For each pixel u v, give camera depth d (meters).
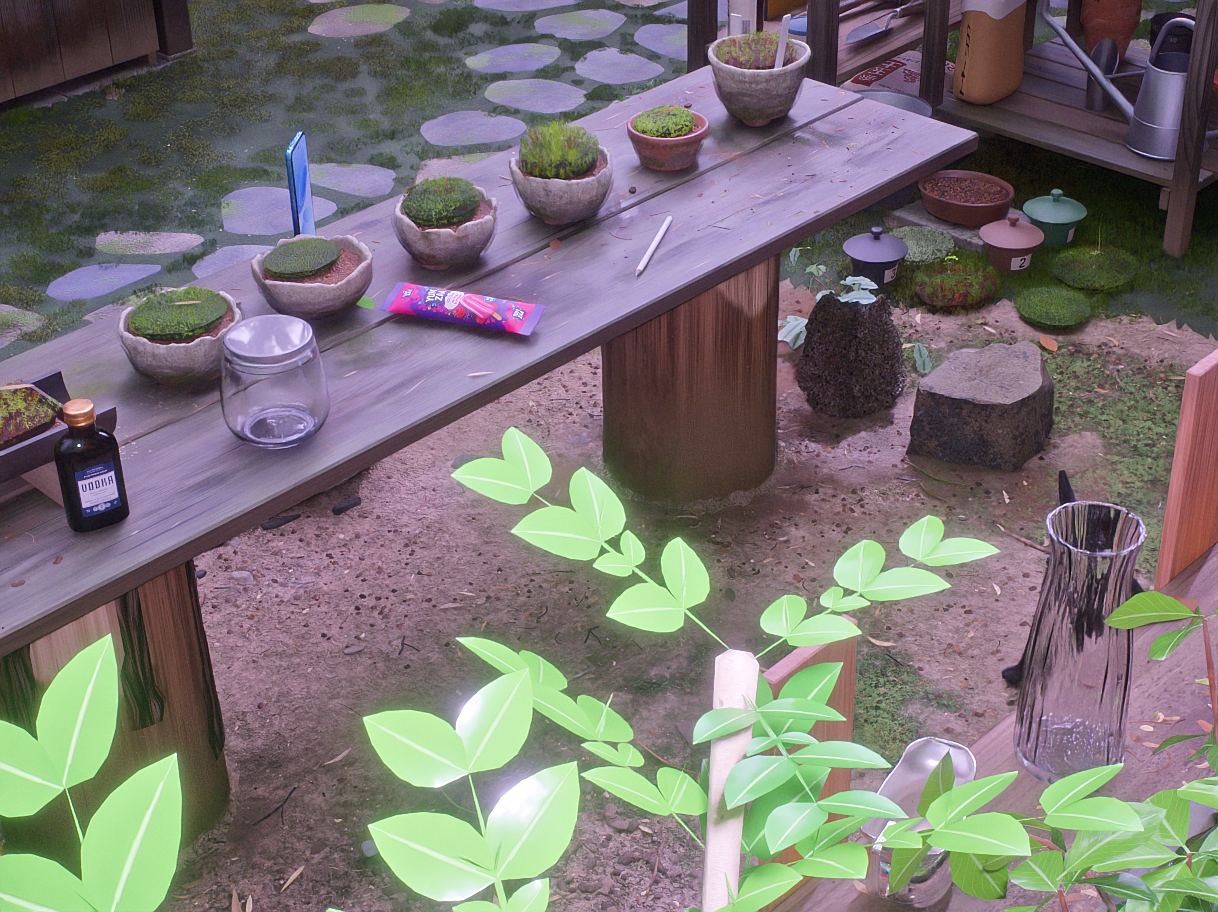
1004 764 1.486
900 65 4.384
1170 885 0.941
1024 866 1.066
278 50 4.671
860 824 0.366
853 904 1.367
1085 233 3.765
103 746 0.316
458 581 2.875
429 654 2.731
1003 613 2.786
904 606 2.801
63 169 4.116
